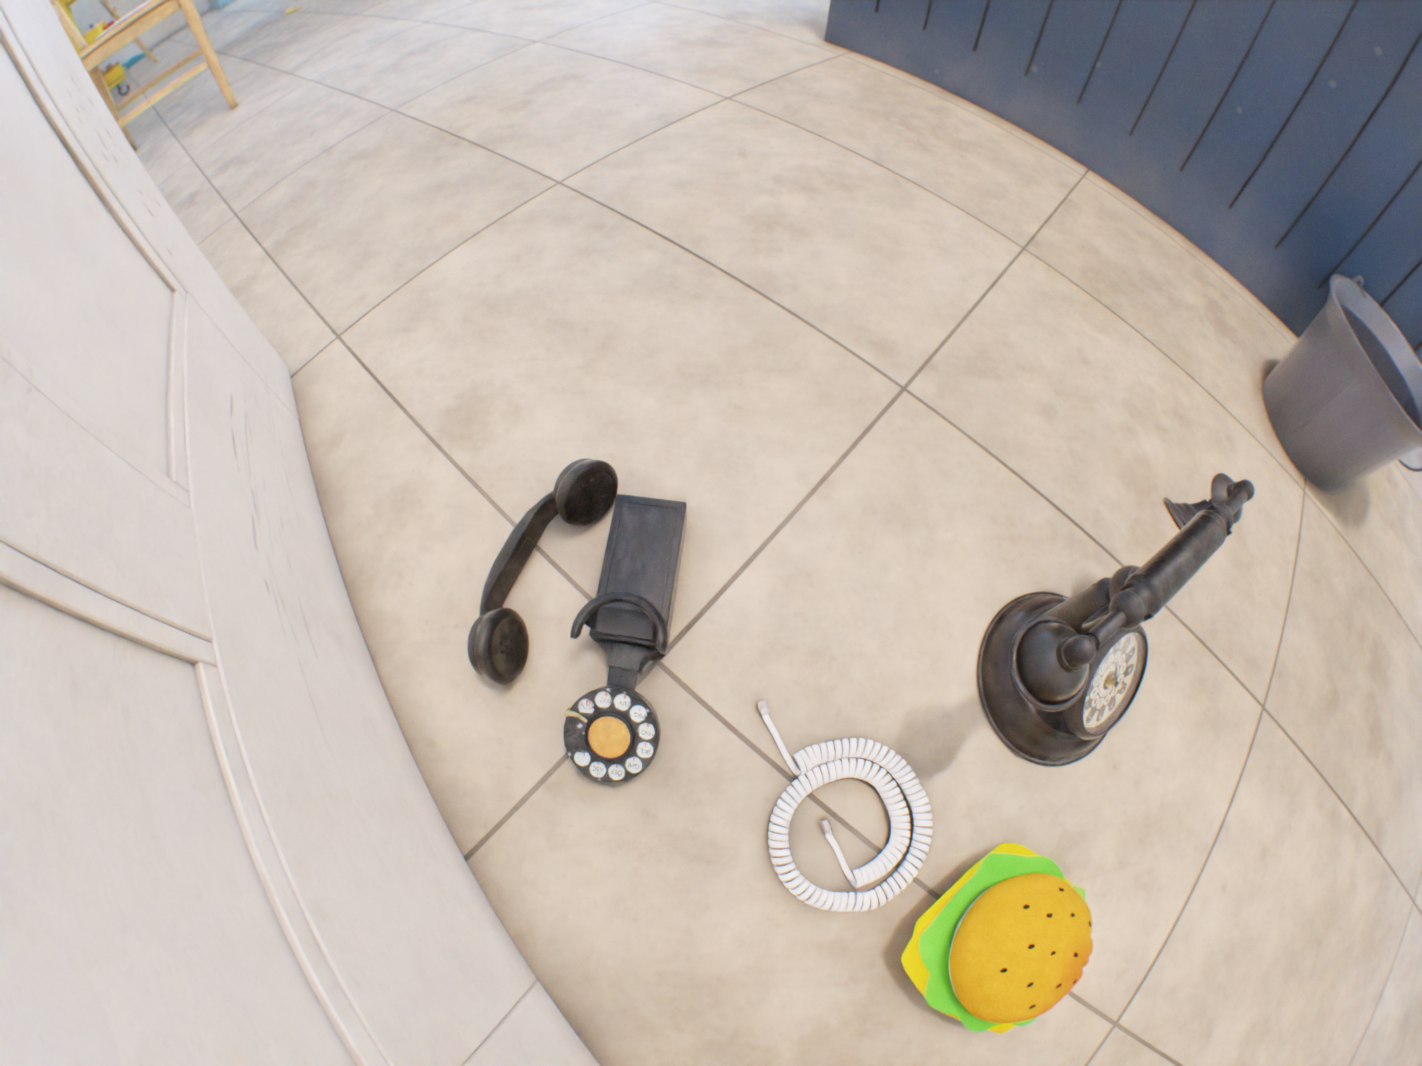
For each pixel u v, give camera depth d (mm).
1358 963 301
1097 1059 330
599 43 1034
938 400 617
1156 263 769
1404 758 411
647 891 421
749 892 421
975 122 917
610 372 624
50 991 60
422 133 874
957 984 331
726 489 567
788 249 713
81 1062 53
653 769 462
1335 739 440
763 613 518
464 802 445
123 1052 70
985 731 474
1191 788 438
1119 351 669
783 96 911
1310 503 582
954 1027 363
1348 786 412
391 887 290
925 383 627
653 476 572
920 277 701
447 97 939
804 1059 358
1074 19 663
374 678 465
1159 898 395
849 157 820
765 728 477
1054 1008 361
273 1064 123
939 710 483
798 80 947
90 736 139
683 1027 371
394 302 677
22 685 112
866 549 544
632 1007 378
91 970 80
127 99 944
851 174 798
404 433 592
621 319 656
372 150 860
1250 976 337
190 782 187
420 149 846
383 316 667
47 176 175
